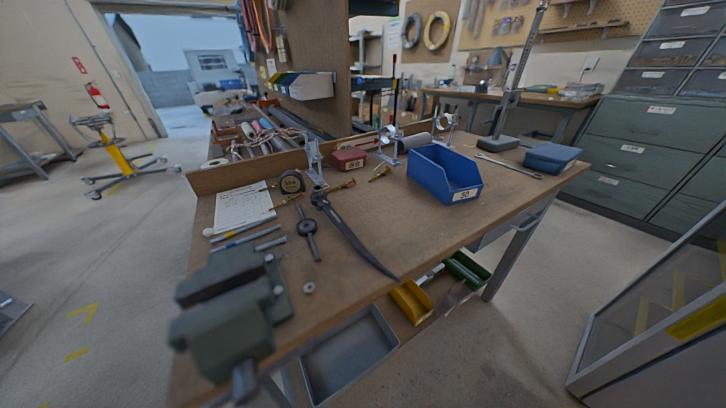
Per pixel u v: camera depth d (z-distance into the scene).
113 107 3.872
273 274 0.367
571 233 1.565
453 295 1.014
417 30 2.981
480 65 2.458
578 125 1.923
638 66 1.464
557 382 0.866
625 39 1.573
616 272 1.277
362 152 0.739
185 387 0.251
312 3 0.776
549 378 0.878
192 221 1.912
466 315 1.106
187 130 4.868
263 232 0.466
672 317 0.556
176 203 2.187
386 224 0.482
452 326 1.065
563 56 1.877
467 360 0.943
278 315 0.306
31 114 2.878
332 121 0.935
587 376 0.757
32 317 1.210
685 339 0.535
